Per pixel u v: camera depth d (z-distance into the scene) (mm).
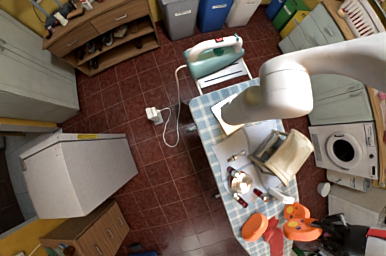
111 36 1099
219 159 479
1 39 373
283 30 1362
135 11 798
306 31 903
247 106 264
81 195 519
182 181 1328
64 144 532
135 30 1096
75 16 655
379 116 478
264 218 396
